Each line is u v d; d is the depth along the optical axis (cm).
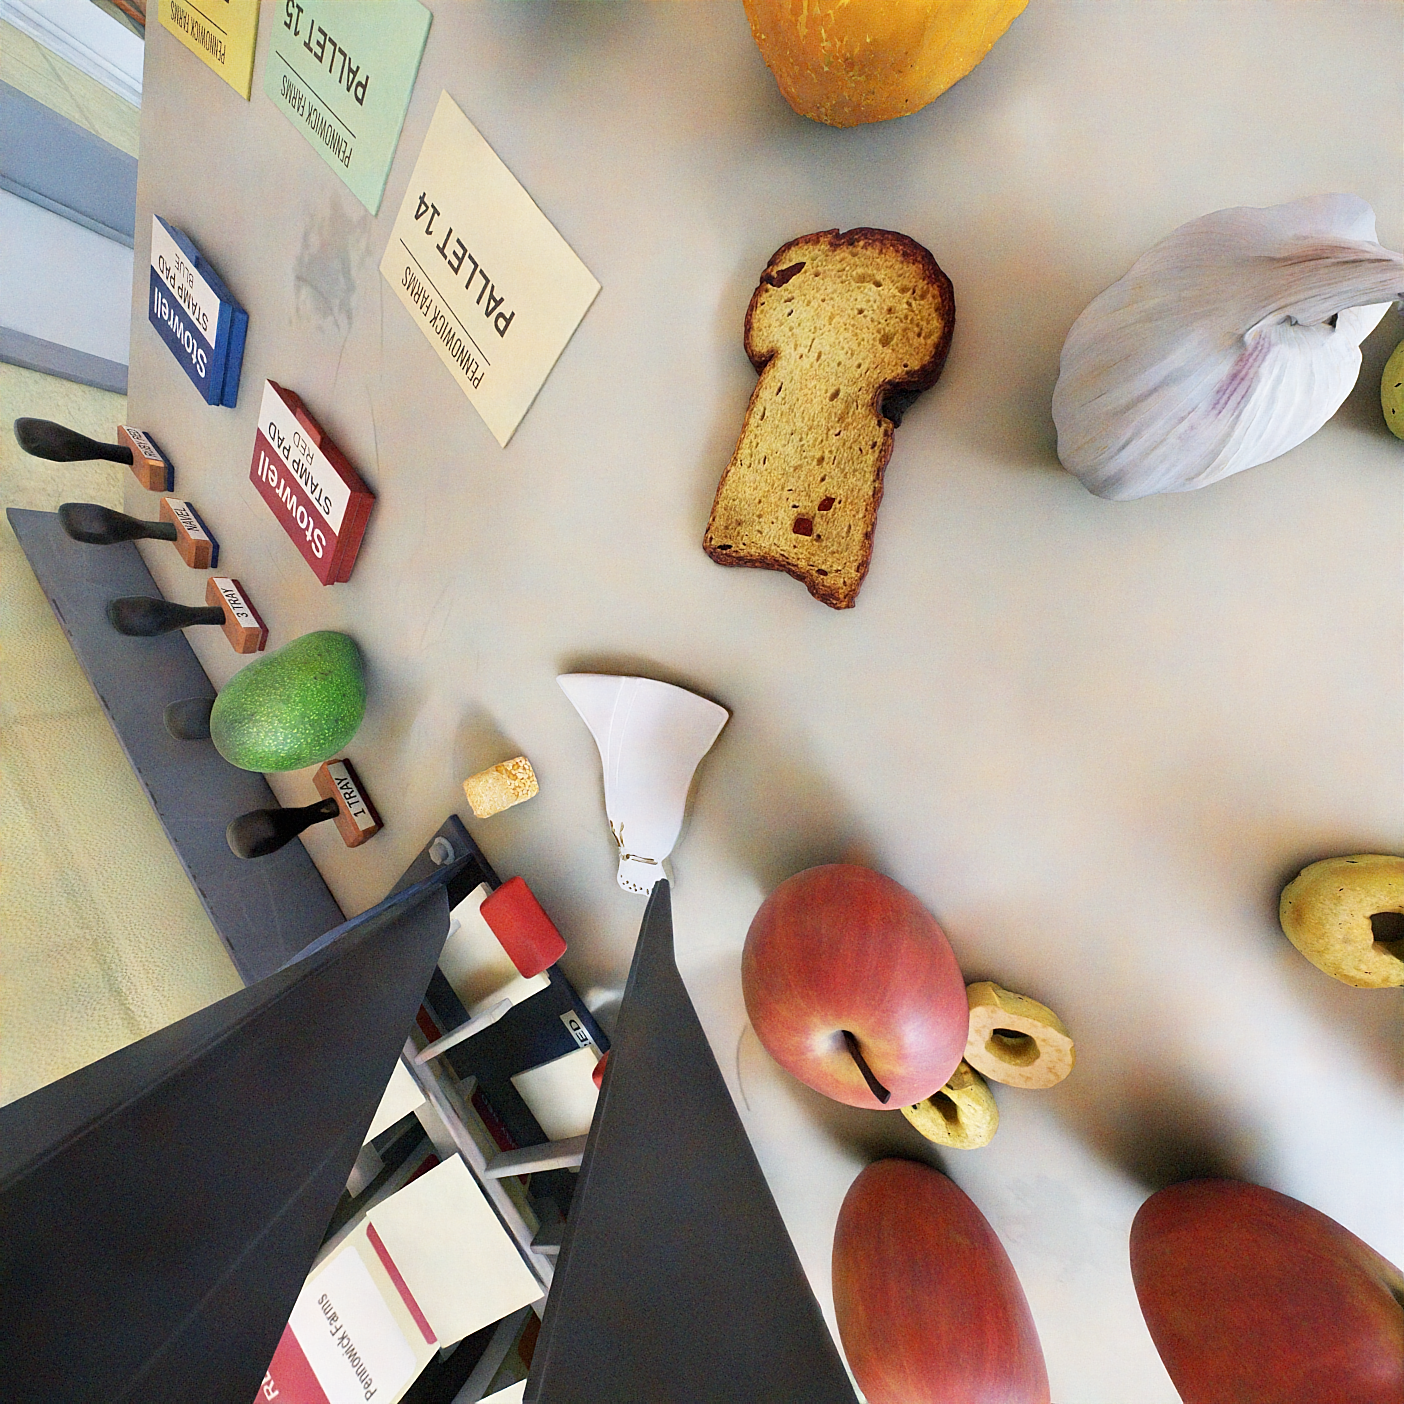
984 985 14.2
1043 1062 13.2
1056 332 10.9
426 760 27.2
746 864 18.1
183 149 26.8
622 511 17.5
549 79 15.4
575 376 17.3
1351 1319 8.7
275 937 33.8
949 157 11.1
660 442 16.2
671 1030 5.3
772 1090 19.9
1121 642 11.5
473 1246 17.5
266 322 26.2
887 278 11.5
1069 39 9.8
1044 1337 16.3
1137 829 12.1
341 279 22.4
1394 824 9.9
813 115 10.9
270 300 25.6
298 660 23.5
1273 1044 11.6
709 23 12.9
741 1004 19.7
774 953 11.8
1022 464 11.7
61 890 29.6
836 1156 19.0
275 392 24.5
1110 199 10.0
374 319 21.8
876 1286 13.1
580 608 19.4
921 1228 13.9
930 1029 10.1
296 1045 6.3
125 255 95.2
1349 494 9.3
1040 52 10.0
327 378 24.5
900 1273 13.1
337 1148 6.8
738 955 19.2
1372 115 8.2
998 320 11.3
